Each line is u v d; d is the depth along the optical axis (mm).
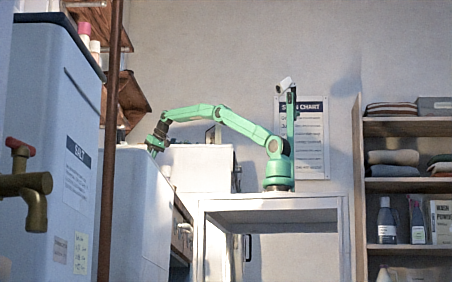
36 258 1283
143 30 4474
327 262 4047
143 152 1936
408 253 3904
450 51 4295
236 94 4327
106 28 3304
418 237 3779
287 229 2895
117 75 1169
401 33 4345
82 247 1534
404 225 4066
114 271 1860
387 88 4268
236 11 4459
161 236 2214
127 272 1859
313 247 4073
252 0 4469
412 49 4315
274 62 4359
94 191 1641
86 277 1567
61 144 1385
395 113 3909
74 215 1475
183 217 2970
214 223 2689
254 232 2921
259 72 4351
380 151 3879
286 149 2688
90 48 3133
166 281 2340
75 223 1482
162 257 2244
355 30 4371
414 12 4372
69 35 1442
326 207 2333
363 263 3696
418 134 4118
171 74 4389
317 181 4163
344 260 2285
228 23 4443
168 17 4483
